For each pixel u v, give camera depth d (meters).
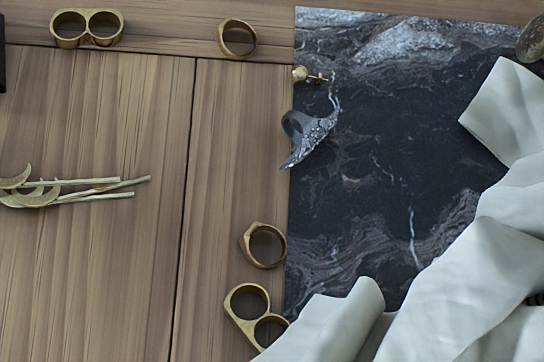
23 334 0.565
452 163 0.609
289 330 0.552
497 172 0.606
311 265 0.581
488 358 0.500
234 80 0.637
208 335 0.564
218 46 0.645
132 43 0.650
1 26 0.650
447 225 0.591
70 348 0.561
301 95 0.631
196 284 0.578
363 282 0.523
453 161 0.609
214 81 0.637
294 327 0.551
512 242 0.526
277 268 0.581
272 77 0.638
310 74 0.638
